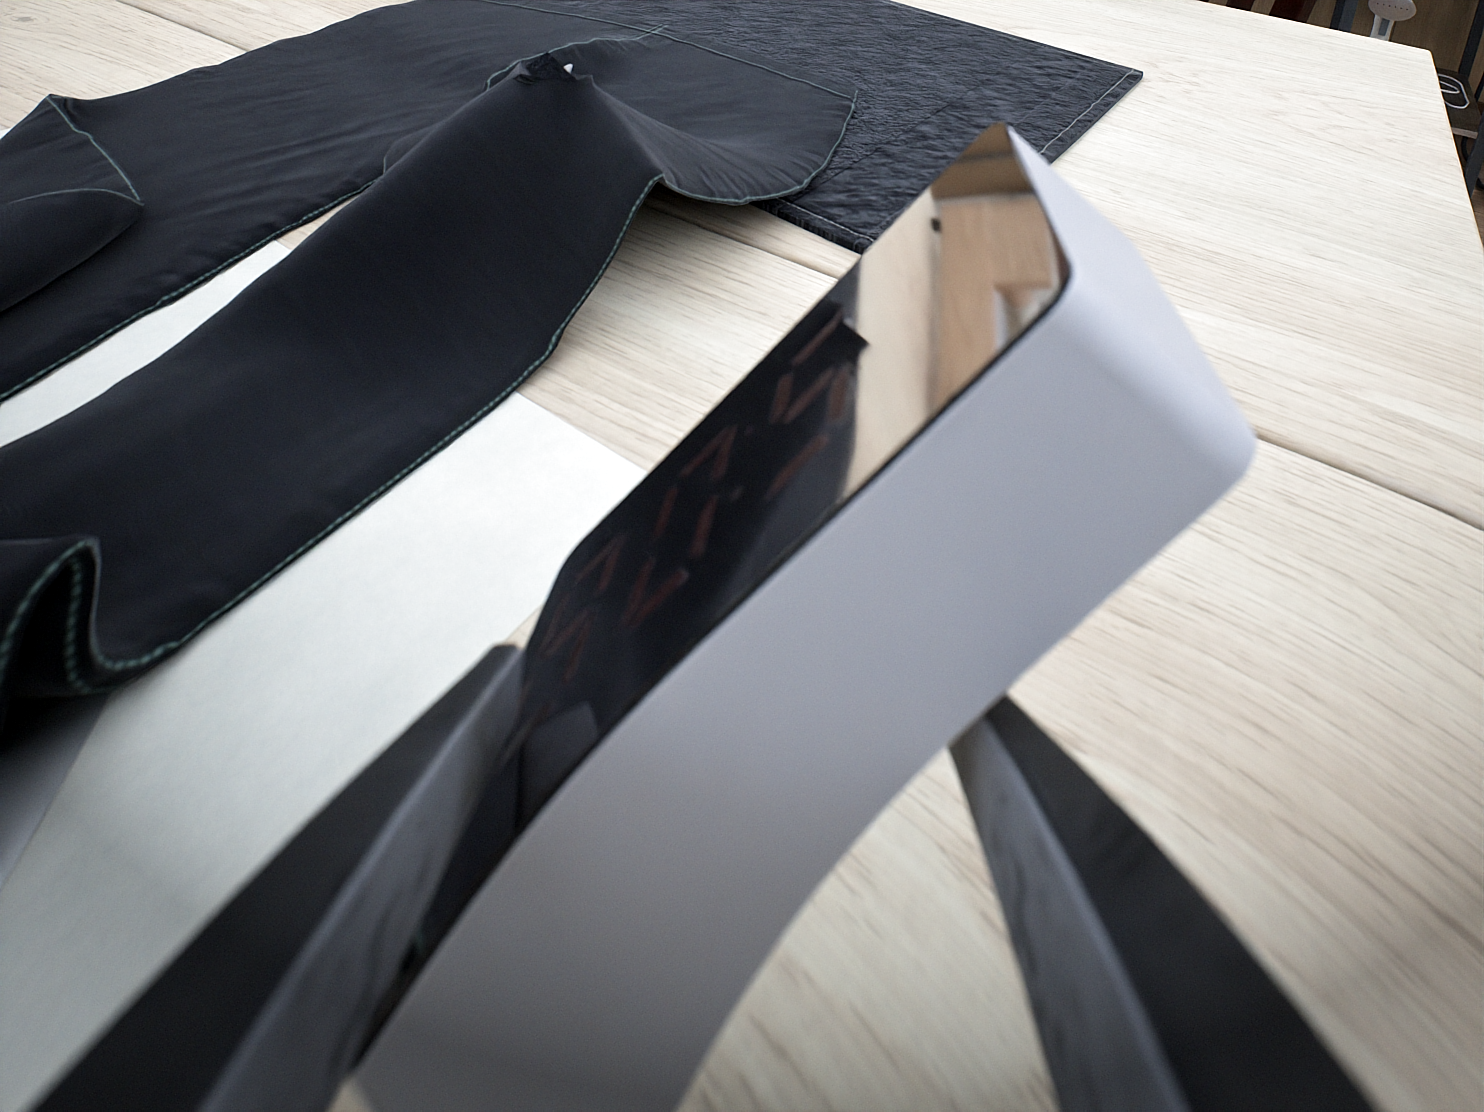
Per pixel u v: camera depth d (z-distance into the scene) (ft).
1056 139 1.891
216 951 0.280
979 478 0.350
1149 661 0.875
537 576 0.896
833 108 1.890
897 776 0.370
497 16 2.203
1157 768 0.796
